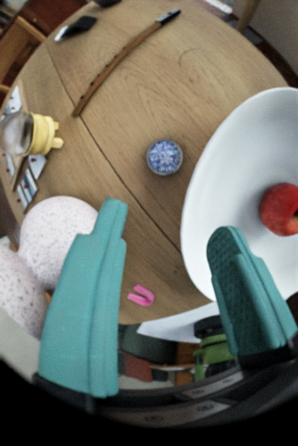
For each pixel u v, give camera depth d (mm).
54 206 122
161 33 161
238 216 190
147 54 170
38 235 91
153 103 183
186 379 392
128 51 163
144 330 361
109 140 193
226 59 165
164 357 775
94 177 203
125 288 236
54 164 204
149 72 175
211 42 161
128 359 721
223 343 217
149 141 191
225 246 69
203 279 138
